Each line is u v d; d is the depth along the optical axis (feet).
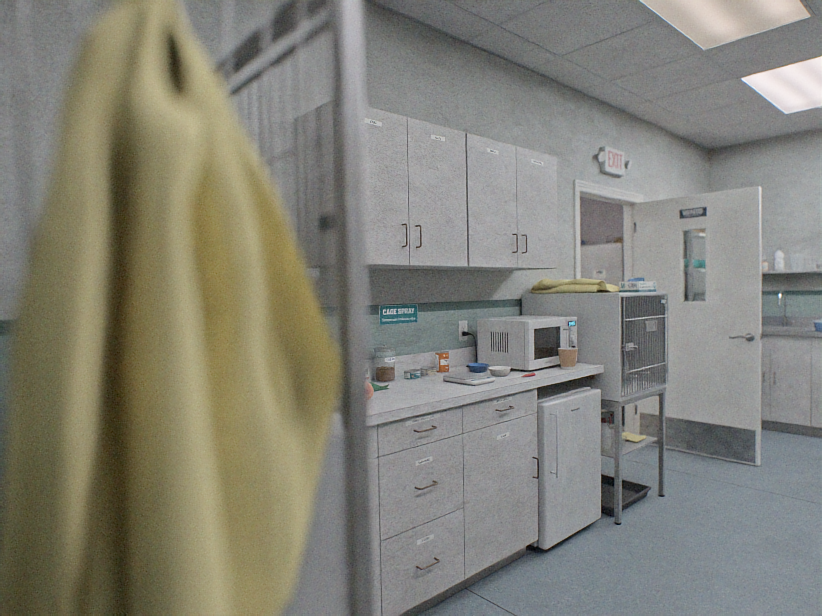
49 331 1.295
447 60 9.739
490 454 7.705
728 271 12.881
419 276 9.330
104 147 1.571
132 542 1.448
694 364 13.555
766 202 16.981
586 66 11.230
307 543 2.302
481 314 10.424
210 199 1.678
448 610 7.202
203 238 1.705
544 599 7.405
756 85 12.380
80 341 1.242
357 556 2.443
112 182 1.491
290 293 2.096
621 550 8.737
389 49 8.833
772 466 12.536
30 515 1.529
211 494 1.502
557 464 8.477
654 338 10.395
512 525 8.068
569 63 11.042
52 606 1.340
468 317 10.177
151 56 1.540
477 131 10.299
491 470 7.724
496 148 9.046
